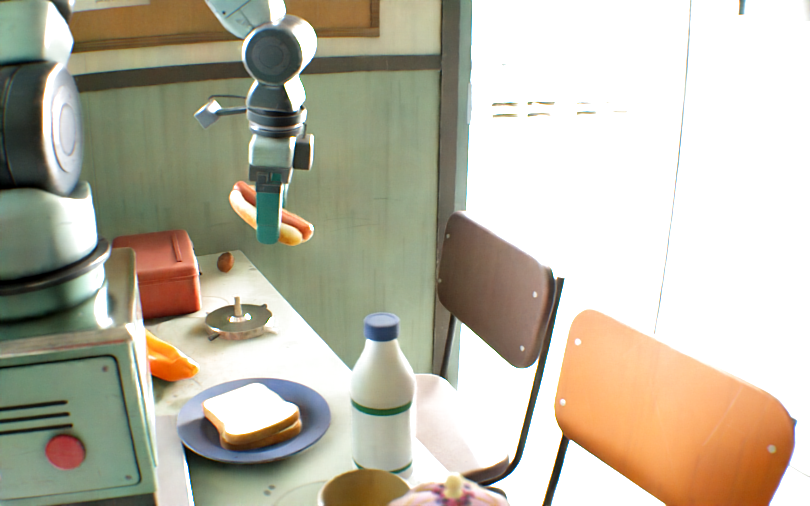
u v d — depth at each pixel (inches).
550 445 79.49
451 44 60.59
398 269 65.81
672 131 82.93
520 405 88.31
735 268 75.92
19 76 18.43
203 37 49.84
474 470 47.33
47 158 18.72
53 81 18.99
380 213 62.98
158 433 30.17
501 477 49.10
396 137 61.29
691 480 31.51
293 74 28.82
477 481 47.42
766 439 27.98
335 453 30.36
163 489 26.34
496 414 86.30
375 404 26.58
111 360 19.50
